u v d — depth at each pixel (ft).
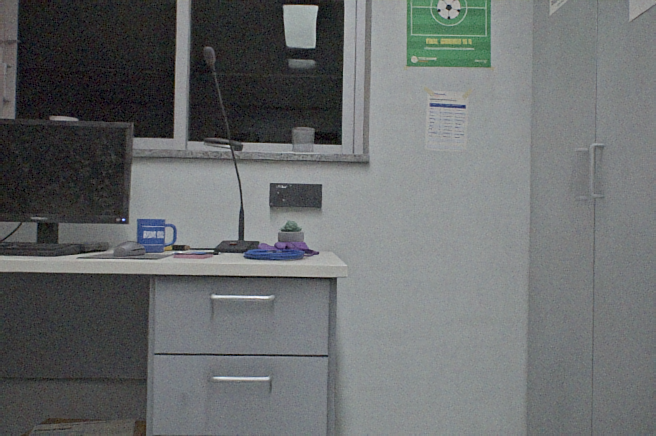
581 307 5.288
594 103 5.124
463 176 6.740
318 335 4.302
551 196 5.984
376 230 6.693
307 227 6.664
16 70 7.317
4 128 5.759
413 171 6.719
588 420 5.116
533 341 6.376
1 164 5.723
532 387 6.378
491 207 6.747
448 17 6.757
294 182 6.666
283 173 6.663
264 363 4.285
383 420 6.666
